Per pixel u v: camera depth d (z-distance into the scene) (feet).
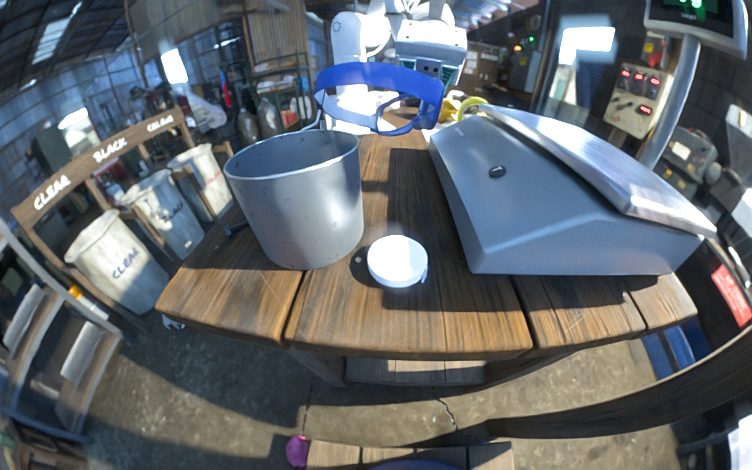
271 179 0.365
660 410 0.348
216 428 1.893
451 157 0.795
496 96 11.307
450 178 0.715
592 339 0.385
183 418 1.878
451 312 0.477
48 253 1.286
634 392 0.545
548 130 0.580
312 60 18.267
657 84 1.453
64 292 1.314
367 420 2.157
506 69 9.141
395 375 1.965
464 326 0.449
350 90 1.411
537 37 5.701
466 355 0.430
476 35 12.679
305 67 10.289
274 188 0.380
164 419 1.783
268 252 0.555
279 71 10.488
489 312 0.470
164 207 3.281
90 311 1.753
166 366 2.363
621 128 2.739
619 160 0.455
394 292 0.522
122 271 2.380
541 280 0.530
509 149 0.619
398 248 0.574
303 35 9.322
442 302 0.497
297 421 2.112
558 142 0.461
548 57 6.025
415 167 1.061
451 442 1.913
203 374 2.394
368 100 1.466
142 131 2.986
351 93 1.429
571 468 1.331
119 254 2.320
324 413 2.206
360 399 2.344
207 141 12.923
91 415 1.299
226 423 1.968
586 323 0.416
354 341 0.433
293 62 9.886
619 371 2.051
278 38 9.363
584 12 3.138
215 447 1.713
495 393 2.278
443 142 0.935
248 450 1.774
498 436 1.716
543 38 5.497
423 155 1.195
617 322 0.399
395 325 0.459
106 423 1.355
